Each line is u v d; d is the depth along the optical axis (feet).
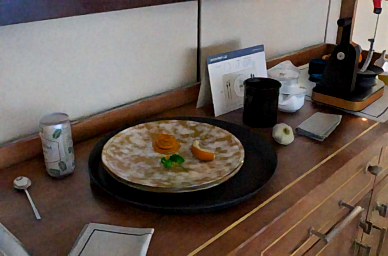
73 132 2.794
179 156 2.443
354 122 3.219
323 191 2.445
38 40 2.499
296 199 2.245
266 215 2.111
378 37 6.500
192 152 2.536
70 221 2.046
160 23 3.164
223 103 3.348
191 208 2.031
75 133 2.808
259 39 4.167
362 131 3.066
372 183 3.323
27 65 2.495
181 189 2.193
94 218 2.072
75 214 2.099
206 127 2.858
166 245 1.893
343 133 3.031
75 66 2.738
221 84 3.317
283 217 2.138
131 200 2.196
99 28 2.787
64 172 2.395
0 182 2.365
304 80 4.185
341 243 3.189
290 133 2.827
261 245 2.046
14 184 2.313
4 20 2.210
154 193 2.260
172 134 2.826
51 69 2.618
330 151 2.766
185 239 1.934
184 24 3.351
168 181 2.254
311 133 2.963
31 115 2.610
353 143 2.880
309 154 2.725
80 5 2.512
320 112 3.403
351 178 2.893
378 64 4.450
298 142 2.888
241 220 2.069
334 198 2.759
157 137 2.708
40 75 2.576
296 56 4.658
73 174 2.461
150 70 3.231
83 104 2.872
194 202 2.186
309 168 2.555
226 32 3.762
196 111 3.397
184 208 2.029
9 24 2.239
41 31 2.496
